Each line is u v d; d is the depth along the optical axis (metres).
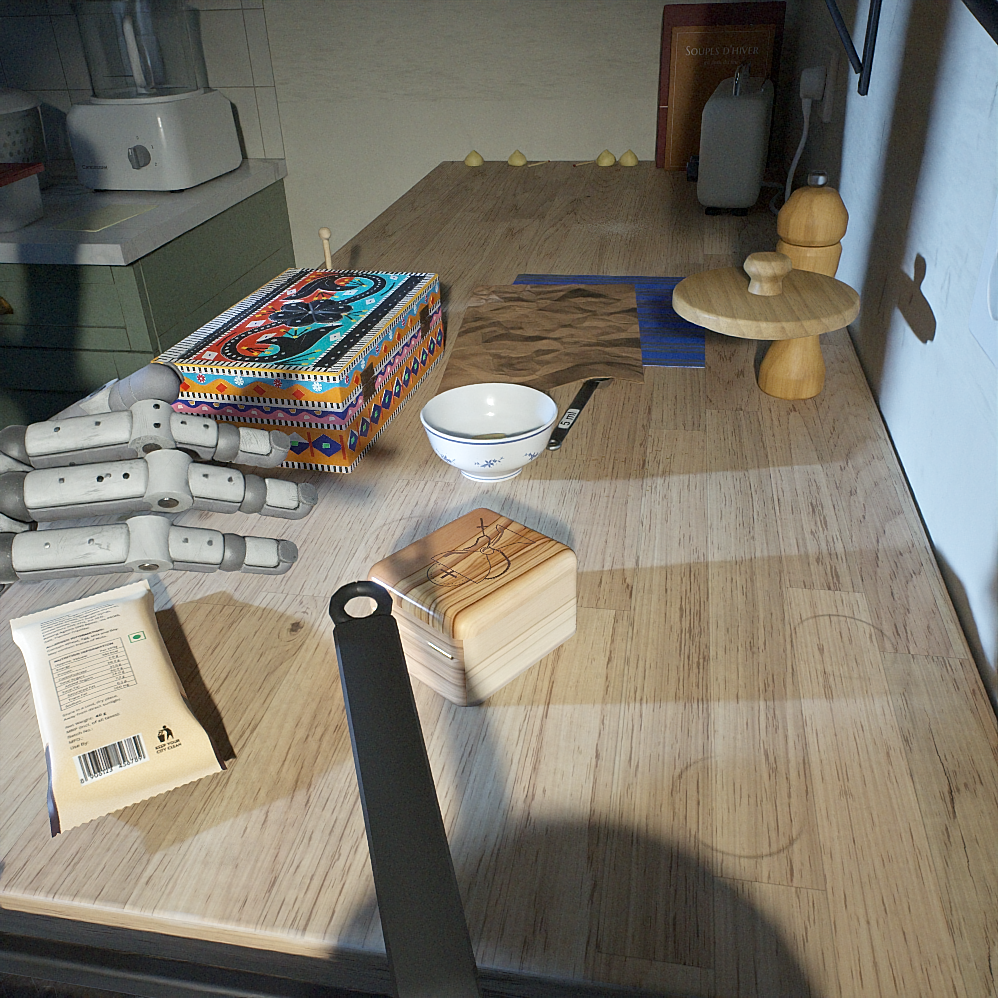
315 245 1.905
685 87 1.527
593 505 0.648
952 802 0.415
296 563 0.598
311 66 1.730
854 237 0.932
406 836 0.273
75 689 0.462
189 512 0.659
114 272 1.369
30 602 0.572
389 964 0.250
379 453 0.727
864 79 0.902
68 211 1.493
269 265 1.808
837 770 0.434
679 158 1.584
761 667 0.497
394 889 0.262
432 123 1.742
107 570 0.334
